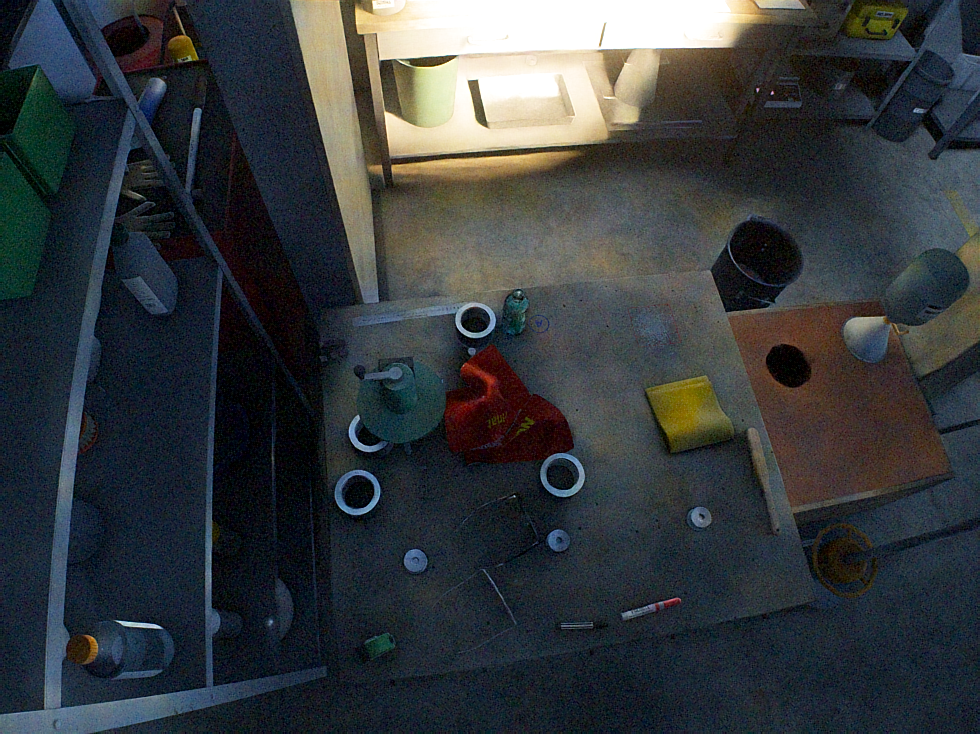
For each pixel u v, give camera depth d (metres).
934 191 2.838
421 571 1.280
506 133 2.595
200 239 1.236
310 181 1.222
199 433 1.114
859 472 1.696
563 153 2.798
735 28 2.096
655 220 2.643
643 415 1.462
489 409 1.382
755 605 1.272
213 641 1.353
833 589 1.787
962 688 1.812
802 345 1.878
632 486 1.384
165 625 0.962
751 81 2.623
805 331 1.901
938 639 1.890
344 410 1.441
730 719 1.785
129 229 1.351
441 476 1.380
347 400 1.452
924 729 1.756
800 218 2.694
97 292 0.752
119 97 0.884
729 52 2.994
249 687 1.115
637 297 1.610
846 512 1.980
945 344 1.810
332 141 1.281
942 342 1.822
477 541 1.319
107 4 2.262
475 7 1.946
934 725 1.761
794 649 1.882
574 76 2.785
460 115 2.635
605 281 1.628
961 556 2.023
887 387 1.823
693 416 1.444
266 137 1.096
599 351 1.534
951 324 1.775
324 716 1.759
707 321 1.586
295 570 1.857
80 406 0.684
